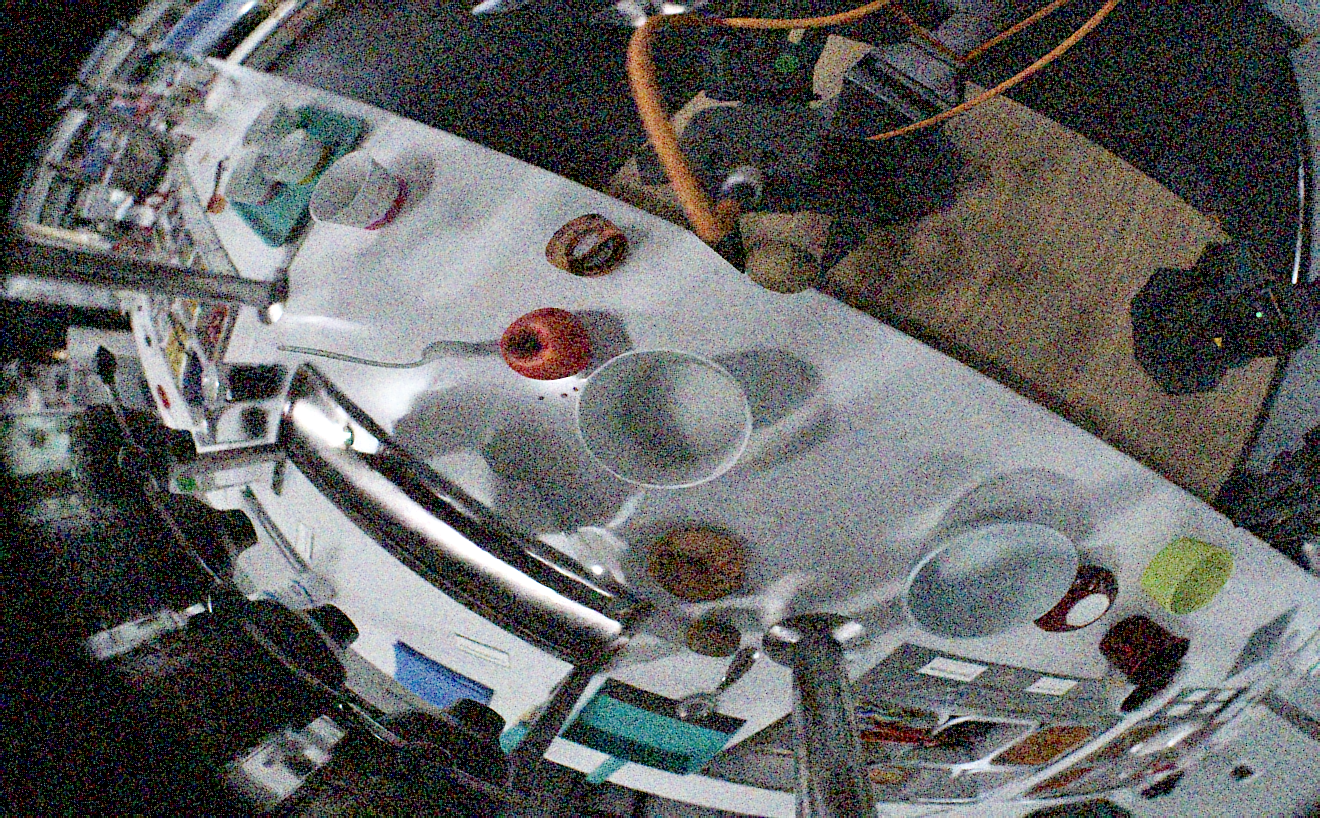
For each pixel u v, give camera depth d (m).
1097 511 0.348
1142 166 1.276
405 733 0.092
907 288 0.437
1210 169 1.285
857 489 0.348
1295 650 0.333
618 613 0.337
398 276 0.352
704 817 0.884
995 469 0.349
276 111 0.305
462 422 0.347
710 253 0.355
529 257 0.354
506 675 0.332
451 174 0.357
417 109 1.266
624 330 0.352
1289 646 0.331
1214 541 0.346
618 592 0.332
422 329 0.350
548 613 0.335
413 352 0.349
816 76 0.448
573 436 0.347
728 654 0.296
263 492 0.337
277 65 1.304
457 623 0.335
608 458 0.280
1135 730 0.332
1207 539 0.347
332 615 0.154
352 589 0.333
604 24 1.277
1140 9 1.343
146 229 0.318
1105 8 0.130
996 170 0.444
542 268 0.353
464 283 0.352
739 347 0.352
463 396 0.348
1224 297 0.358
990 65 1.289
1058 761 0.325
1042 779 0.323
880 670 0.337
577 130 1.260
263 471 0.338
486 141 1.258
